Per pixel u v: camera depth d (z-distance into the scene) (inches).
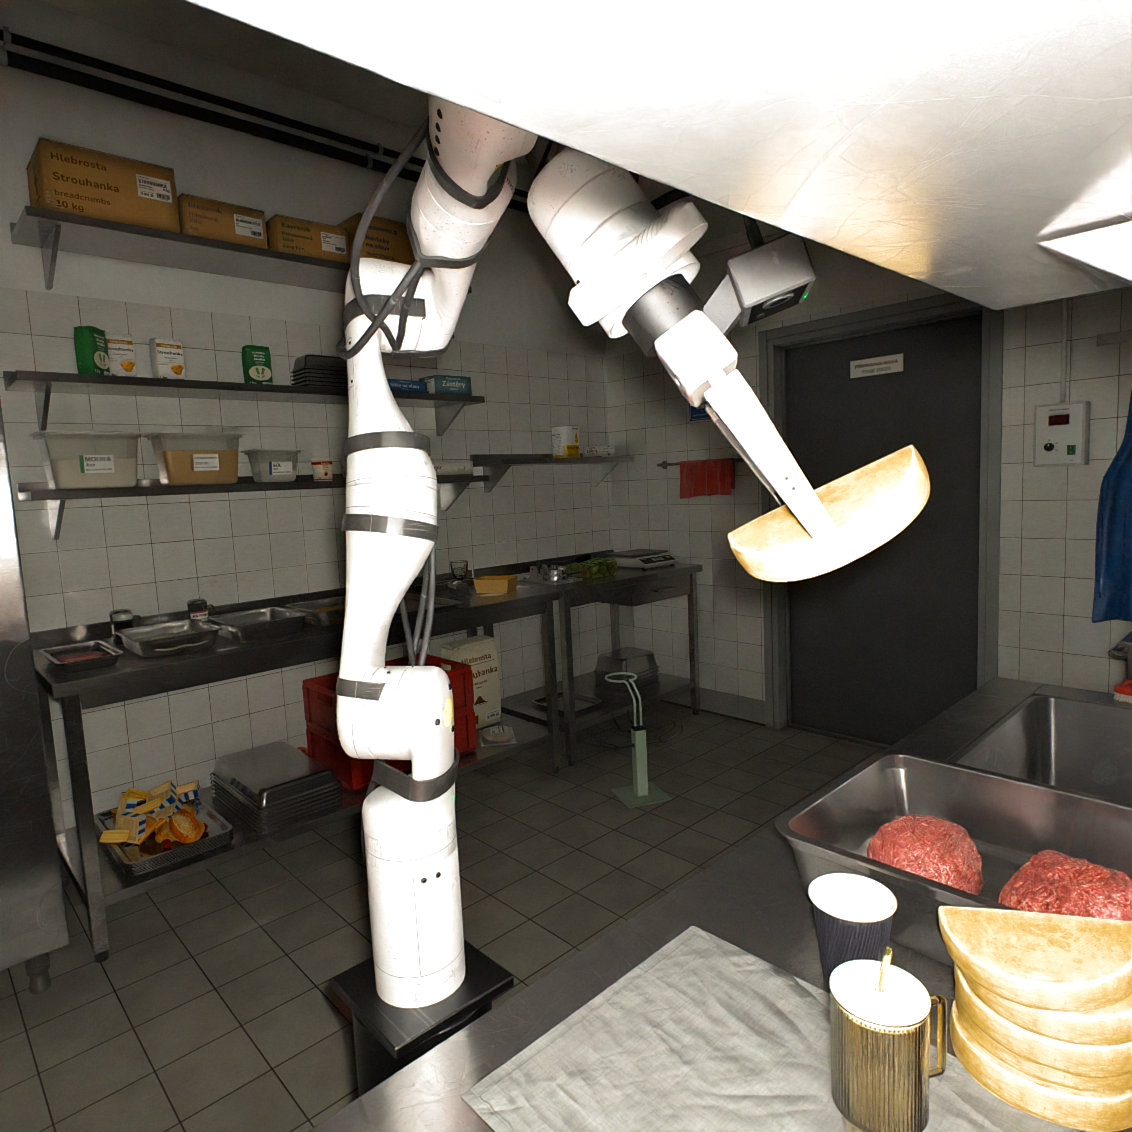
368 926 91.05
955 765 38.32
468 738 126.15
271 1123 63.15
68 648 94.87
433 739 27.45
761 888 34.79
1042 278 9.59
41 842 77.44
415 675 27.88
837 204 6.55
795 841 31.53
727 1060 24.64
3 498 73.93
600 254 18.29
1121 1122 21.24
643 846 107.62
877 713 141.90
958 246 8.00
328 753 117.51
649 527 173.85
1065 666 114.89
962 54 4.24
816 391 143.91
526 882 99.39
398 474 28.09
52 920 78.43
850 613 143.71
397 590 28.85
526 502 163.07
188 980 82.44
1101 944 21.17
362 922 91.96
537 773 136.51
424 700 27.20
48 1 99.82
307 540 128.90
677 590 158.24
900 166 5.79
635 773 124.12
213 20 105.41
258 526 122.96
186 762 116.88
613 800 123.51
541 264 163.12
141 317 109.71
